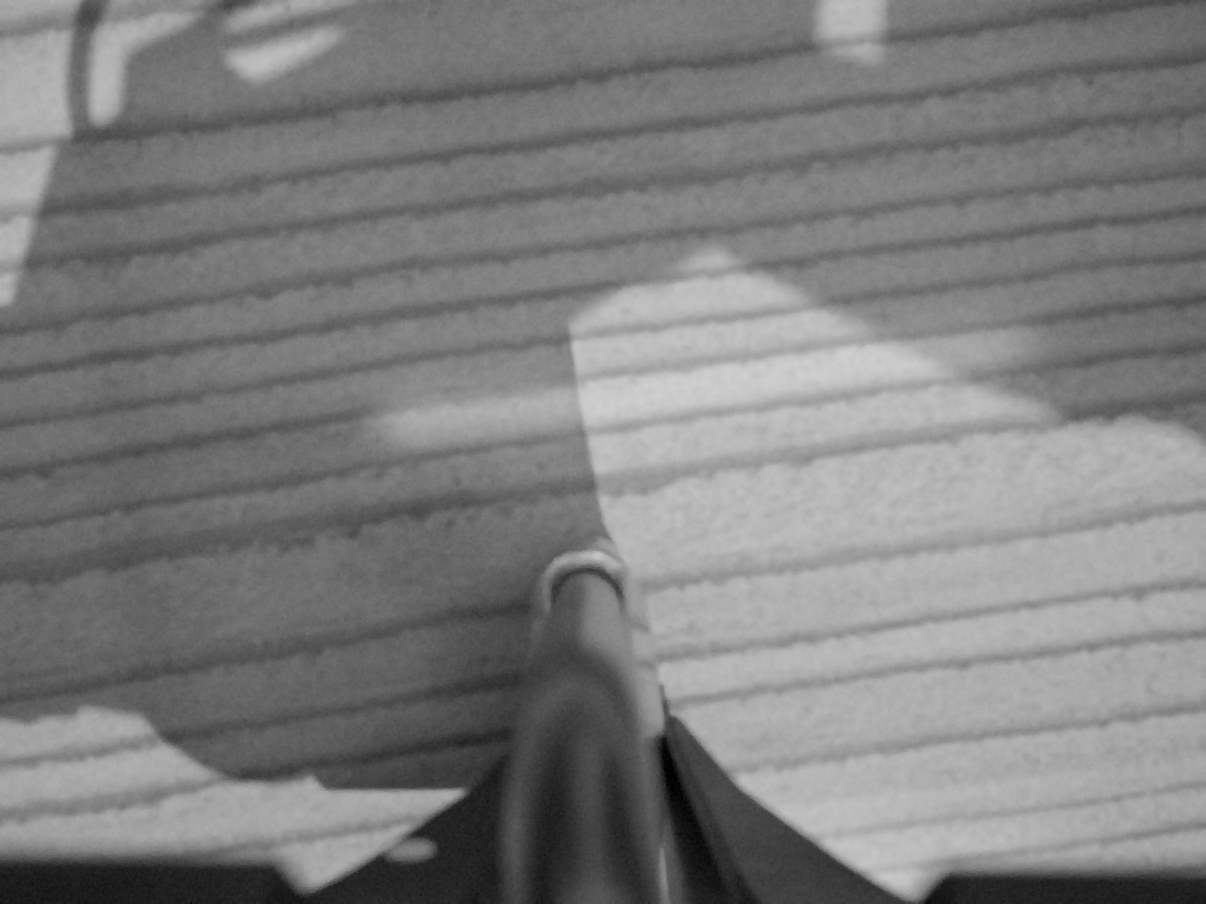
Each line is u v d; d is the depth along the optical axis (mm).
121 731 165
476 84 173
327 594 167
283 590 167
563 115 173
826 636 166
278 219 172
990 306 171
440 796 165
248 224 172
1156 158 172
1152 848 164
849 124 173
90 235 172
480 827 91
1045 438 169
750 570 167
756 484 168
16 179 172
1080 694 166
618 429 169
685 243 171
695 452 169
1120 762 165
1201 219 172
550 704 53
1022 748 165
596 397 169
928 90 173
